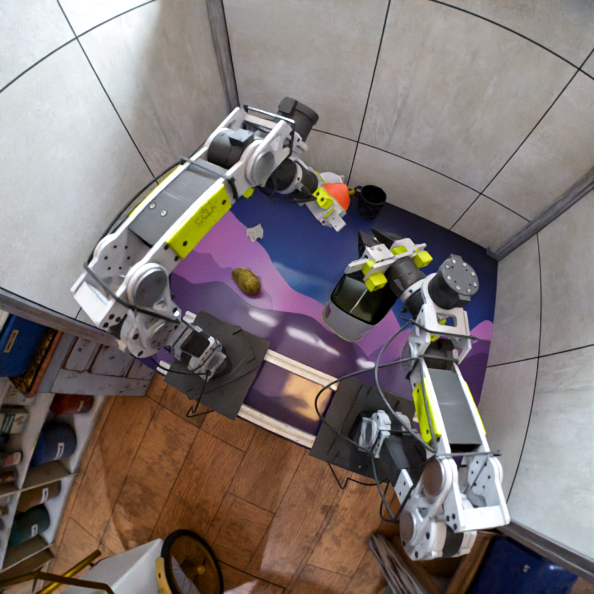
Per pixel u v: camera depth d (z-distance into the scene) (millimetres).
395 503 1233
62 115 287
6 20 123
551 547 199
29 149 265
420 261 416
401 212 837
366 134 640
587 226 376
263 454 1361
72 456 1264
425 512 212
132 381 1301
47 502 1132
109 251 223
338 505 1248
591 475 216
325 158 792
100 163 414
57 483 1161
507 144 447
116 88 349
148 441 1376
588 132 292
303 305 728
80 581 464
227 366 583
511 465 399
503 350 602
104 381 1063
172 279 764
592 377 291
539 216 544
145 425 1409
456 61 349
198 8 372
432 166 631
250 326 711
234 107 688
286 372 669
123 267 253
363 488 1277
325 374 636
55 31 188
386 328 702
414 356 334
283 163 328
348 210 838
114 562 803
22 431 915
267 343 658
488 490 188
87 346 885
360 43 406
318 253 782
